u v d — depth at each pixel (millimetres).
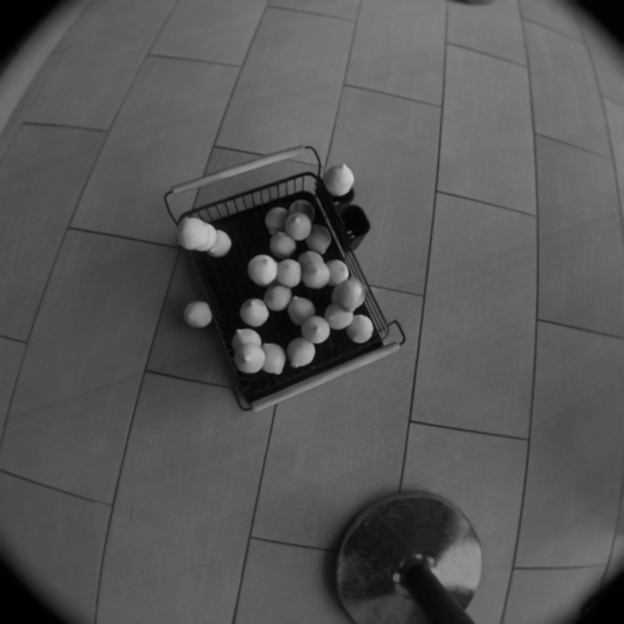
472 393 824
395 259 888
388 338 840
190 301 825
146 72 970
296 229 764
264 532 723
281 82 991
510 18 1157
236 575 697
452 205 937
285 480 751
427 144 977
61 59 969
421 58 1057
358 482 761
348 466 767
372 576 681
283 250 791
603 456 811
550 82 1089
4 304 787
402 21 1095
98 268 826
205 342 806
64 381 760
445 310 866
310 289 848
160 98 950
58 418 740
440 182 950
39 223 841
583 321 890
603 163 1024
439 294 875
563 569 740
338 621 689
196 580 688
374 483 762
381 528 712
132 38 1001
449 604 521
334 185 709
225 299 807
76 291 809
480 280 892
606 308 905
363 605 673
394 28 1083
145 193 879
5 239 824
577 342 875
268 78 991
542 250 928
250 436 767
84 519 697
